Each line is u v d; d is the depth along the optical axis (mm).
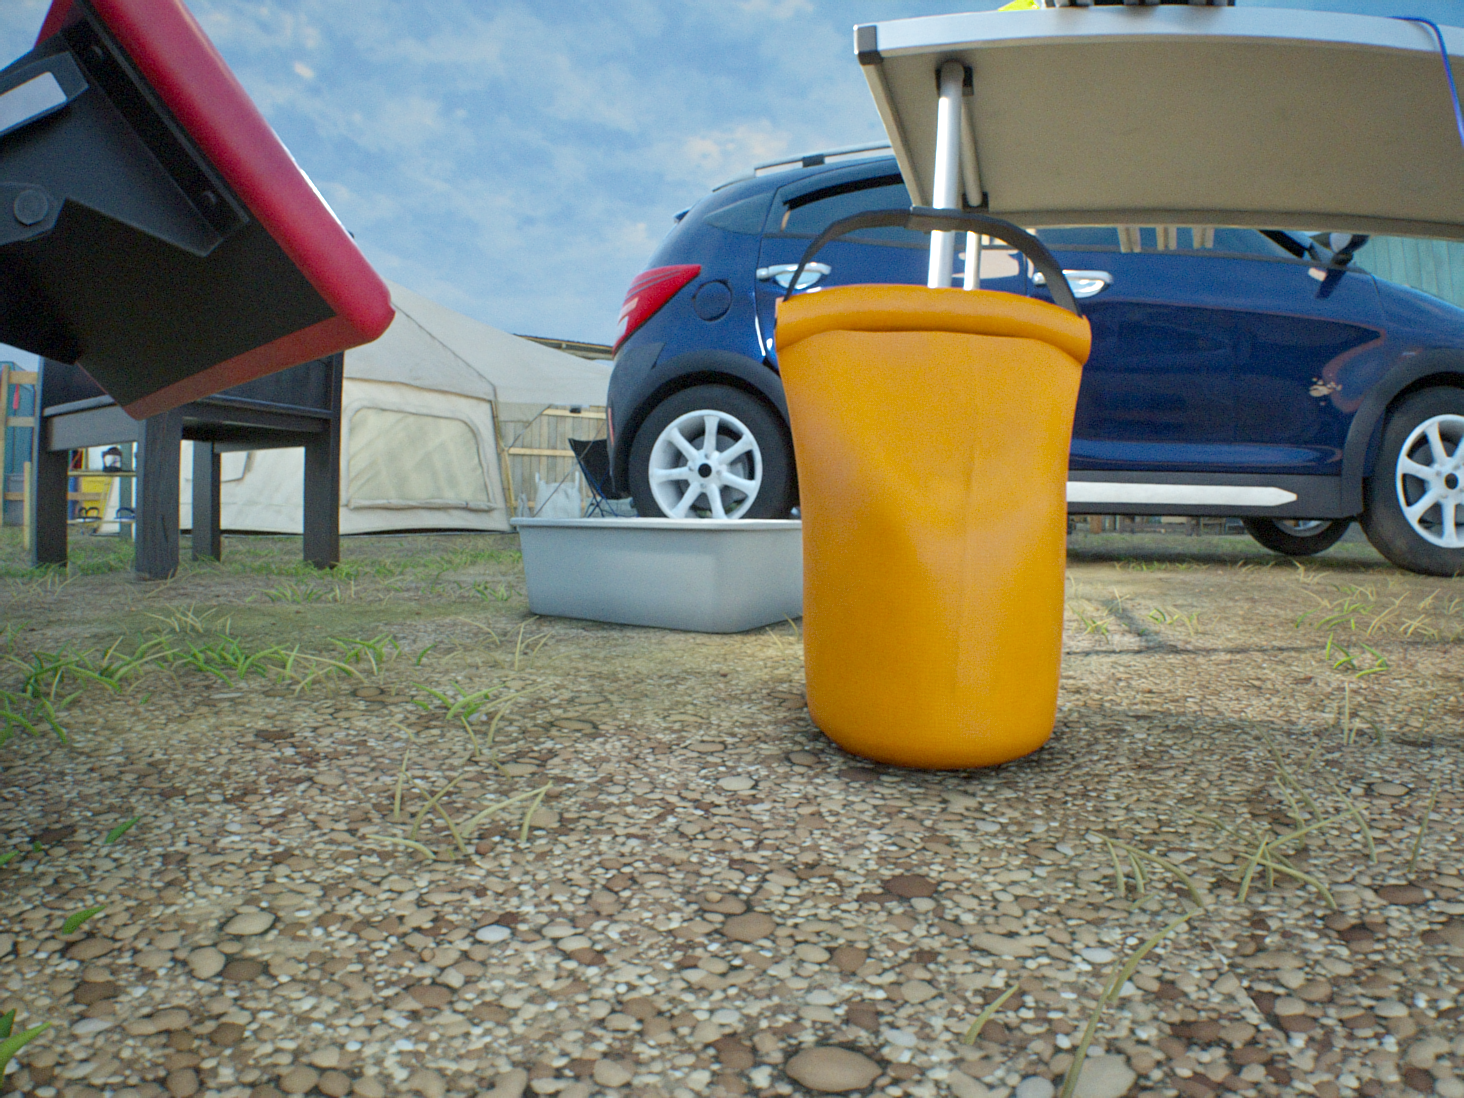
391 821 357
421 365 4966
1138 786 418
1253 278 2094
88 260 396
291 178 304
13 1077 128
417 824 332
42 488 1549
